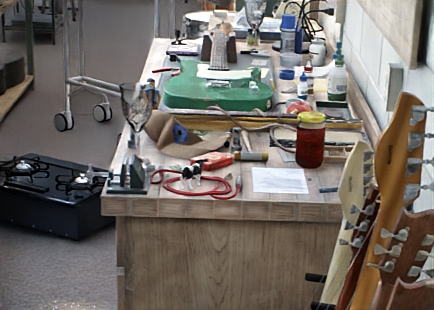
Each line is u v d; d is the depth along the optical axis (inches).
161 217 87.05
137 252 88.08
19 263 156.15
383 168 68.33
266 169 94.49
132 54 303.74
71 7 346.84
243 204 86.39
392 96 94.40
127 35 330.65
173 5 205.36
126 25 347.02
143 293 89.59
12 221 169.24
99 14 363.63
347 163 80.06
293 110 108.74
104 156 209.01
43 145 213.40
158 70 128.24
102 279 152.60
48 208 164.82
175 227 87.50
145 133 103.15
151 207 85.80
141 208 85.76
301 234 88.73
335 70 117.61
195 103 110.94
